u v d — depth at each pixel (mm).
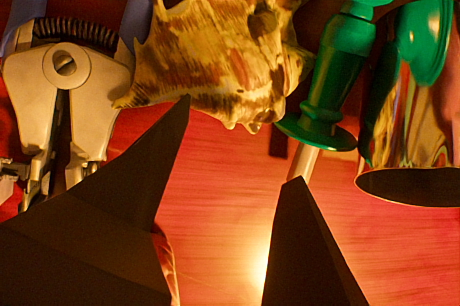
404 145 139
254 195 213
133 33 159
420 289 271
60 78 151
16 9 144
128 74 160
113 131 183
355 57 163
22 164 143
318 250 110
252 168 209
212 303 218
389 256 253
